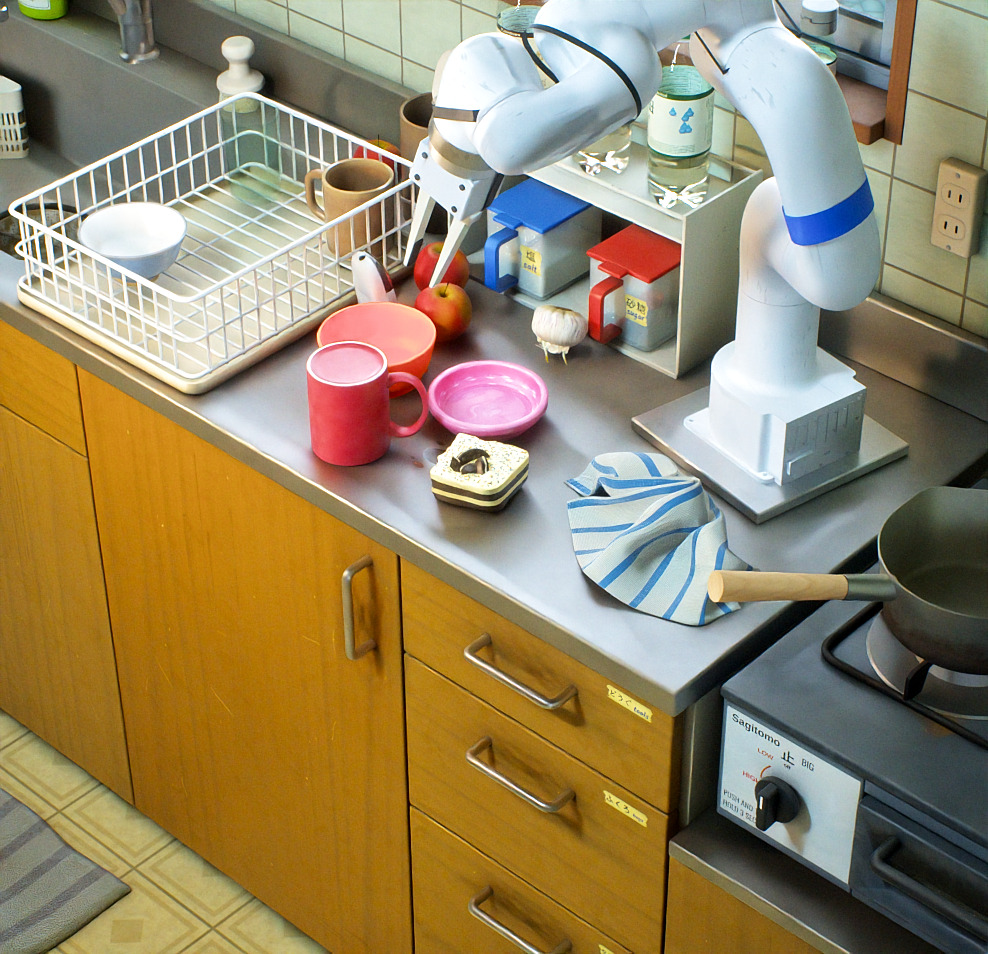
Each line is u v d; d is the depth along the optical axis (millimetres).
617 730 2170
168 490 2549
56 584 2841
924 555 2140
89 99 3136
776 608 2161
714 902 2185
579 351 2508
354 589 2377
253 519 2453
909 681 2035
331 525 2353
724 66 2035
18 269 2652
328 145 2880
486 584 2195
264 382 2465
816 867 2104
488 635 2246
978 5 2195
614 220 2646
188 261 2655
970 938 1981
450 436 2384
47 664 2960
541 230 2517
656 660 2104
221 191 2744
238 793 2755
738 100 2024
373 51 2837
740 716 2082
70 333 2544
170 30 3075
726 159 2444
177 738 2801
